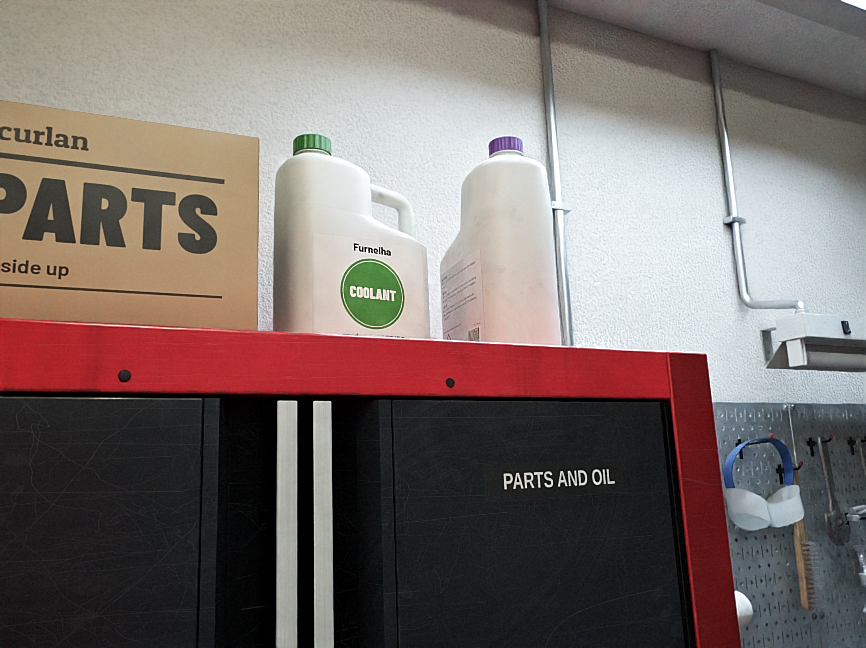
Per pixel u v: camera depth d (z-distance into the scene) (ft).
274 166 3.606
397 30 4.103
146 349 1.723
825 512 4.794
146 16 3.466
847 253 5.567
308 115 3.746
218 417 1.773
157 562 1.647
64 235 1.962
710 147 5.102
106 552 1.606
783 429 4.774
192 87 3.498
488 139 4.239
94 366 1.666
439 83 4.161
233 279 2.120
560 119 4.522
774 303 4.656
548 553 2.107
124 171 2.059
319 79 3.817
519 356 2.194
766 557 4.479
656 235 4.695
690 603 2.297
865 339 4.572
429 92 4.117
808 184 5.521
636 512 2.278
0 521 1.530
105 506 1.623
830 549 4.746
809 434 4.878
